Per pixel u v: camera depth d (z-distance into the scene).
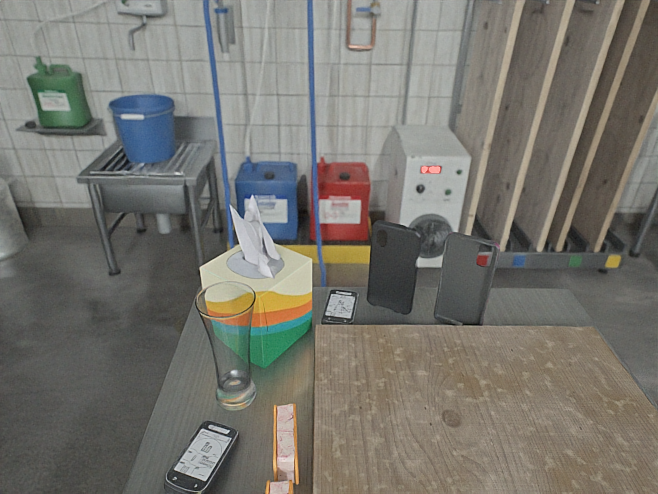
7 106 2.403
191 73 2.330
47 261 2.439
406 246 0.709
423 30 2.246
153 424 0.587
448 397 0.594
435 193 2.153
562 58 2.148
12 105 2.401
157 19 2.209
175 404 0.613
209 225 2.757
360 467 0.511
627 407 0.588
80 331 2.000
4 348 1.912
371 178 2.621
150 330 2.010
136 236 2.666
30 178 2.598
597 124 2.023
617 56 1.910
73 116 2.263
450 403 0.586
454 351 0.663
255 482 0.525
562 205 2.277
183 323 2.051
